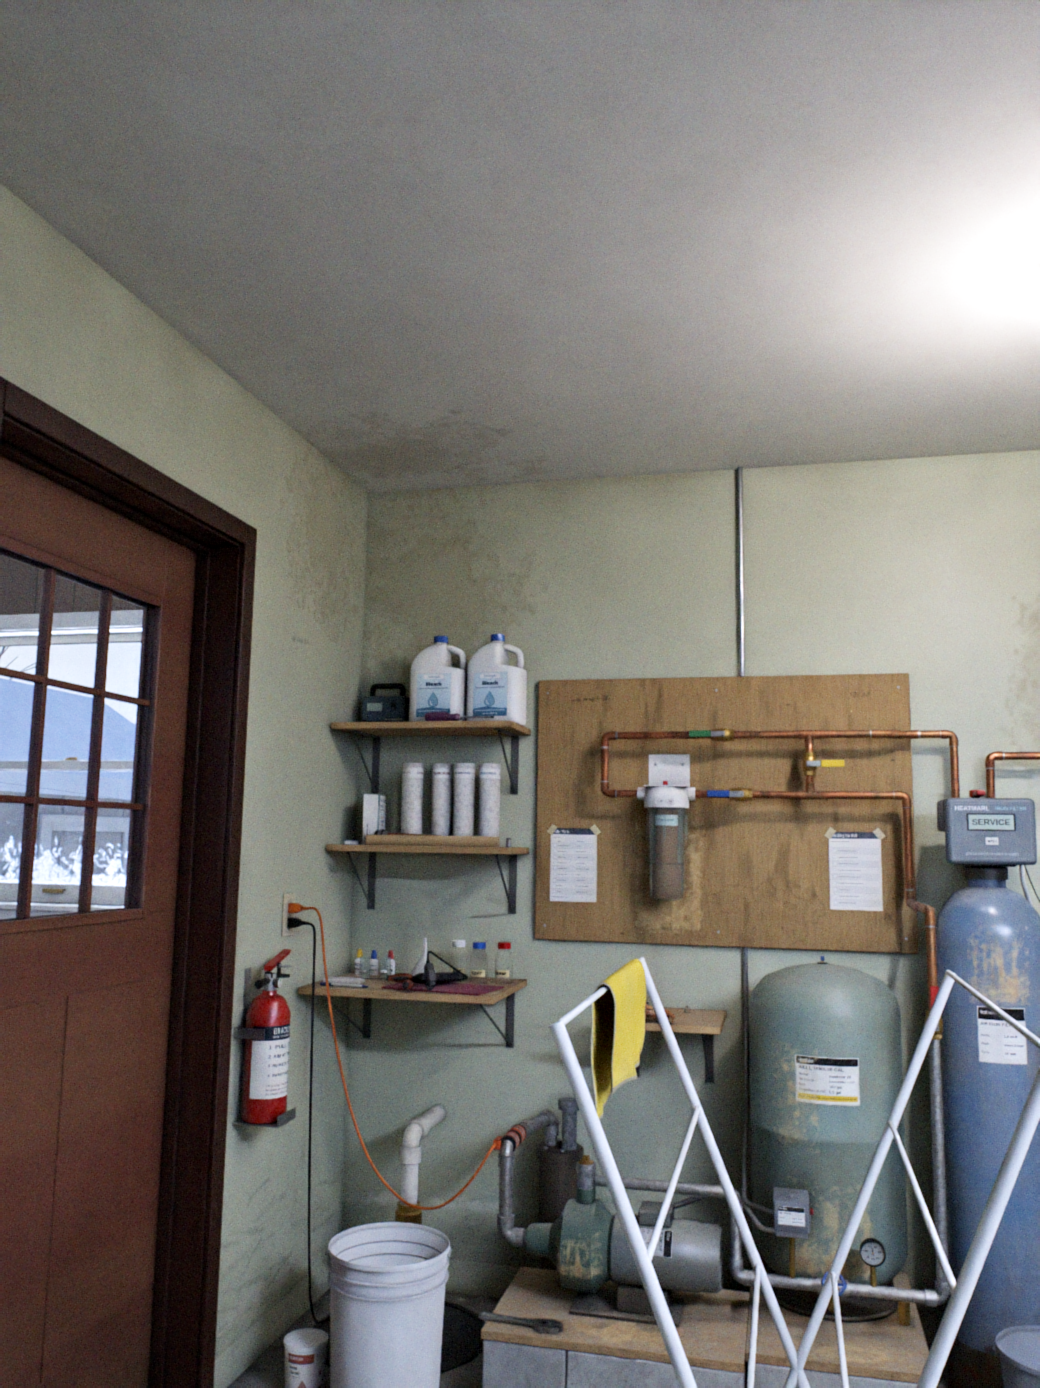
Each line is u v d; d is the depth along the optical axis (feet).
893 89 5.361
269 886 9.361
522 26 4.987
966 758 9.943
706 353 8.279
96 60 5.253
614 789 10.364
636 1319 8.377
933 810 9.949
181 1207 8.279
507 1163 8.951
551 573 11.137
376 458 10.685
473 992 9.536
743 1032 10.080
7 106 5.596
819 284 7.234
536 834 10.745
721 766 10.402
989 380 8.672
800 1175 8.610
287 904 9.649
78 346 6.928
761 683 10.419
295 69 5.291
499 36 5.052
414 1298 7.970
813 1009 8.738
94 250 6.963
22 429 6.424
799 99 5.444
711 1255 8.334
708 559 10.767
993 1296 8.333
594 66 5.237
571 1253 8.472
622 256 6.929
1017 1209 8.356
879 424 9.613
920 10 4.852
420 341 8.159
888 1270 8.511
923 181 6.097
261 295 7.506
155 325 7.789
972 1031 8.650
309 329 7.996
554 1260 8.656
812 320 7.731
